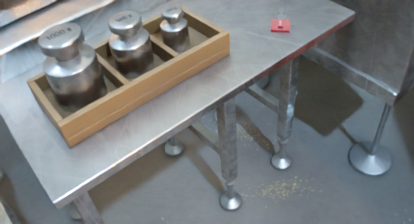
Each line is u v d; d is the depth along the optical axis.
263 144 1.216
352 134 1.216
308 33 0.462
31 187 1.155
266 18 0.491
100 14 0.482
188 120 0.378
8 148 1.278
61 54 0.331
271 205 1.059
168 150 1.205
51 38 0.335
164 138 0.368
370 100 1.318
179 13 0.407
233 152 0.910
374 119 1.254
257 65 0.425
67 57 0.345
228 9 0.513
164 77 0.392
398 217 0.993
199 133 0.971
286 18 0.489
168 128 0.367
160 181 1.144
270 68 0.425
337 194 1.065
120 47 0.380
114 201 1.103
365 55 0.877
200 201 1.085
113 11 0.493
